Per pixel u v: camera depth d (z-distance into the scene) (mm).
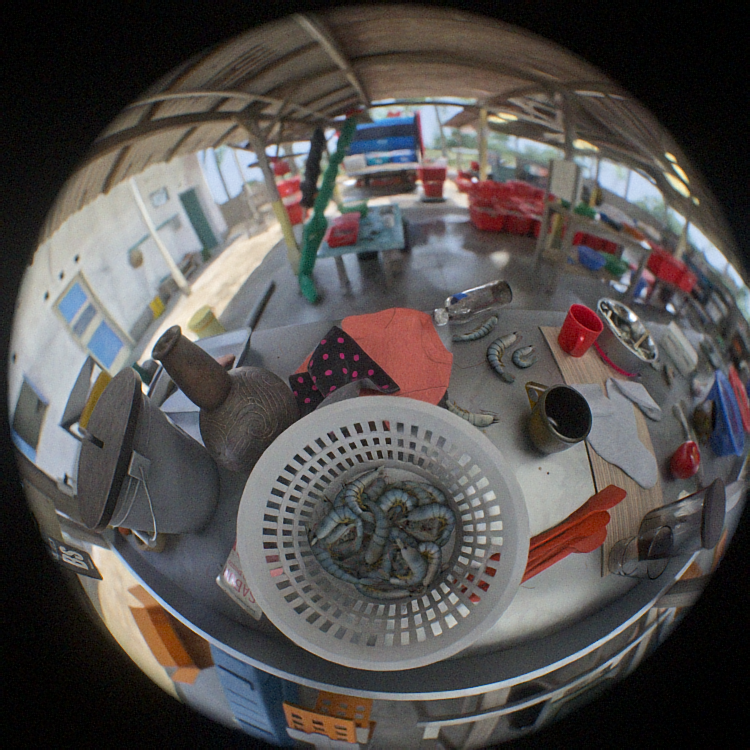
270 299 2216
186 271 3646
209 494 287
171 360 169
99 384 302
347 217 1884
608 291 1784
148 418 199
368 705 166
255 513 201
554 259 1622
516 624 161
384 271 2125
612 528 195
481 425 333
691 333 356
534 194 3683
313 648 107
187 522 233
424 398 360
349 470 312
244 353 483
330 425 257
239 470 264
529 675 64
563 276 1950
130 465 137
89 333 1468
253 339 529
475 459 219
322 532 227
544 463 289
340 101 1574
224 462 252
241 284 2628
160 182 1937
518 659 103
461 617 136
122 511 120
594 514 205
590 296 1739
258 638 156
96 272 1309
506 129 4419
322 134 1932
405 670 130
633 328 356
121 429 139
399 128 3448
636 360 286
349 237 1552
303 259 2039
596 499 223
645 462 224
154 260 2658
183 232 3237
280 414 284
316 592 192
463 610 194
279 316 1999
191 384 196
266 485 222
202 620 136
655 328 397
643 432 260
